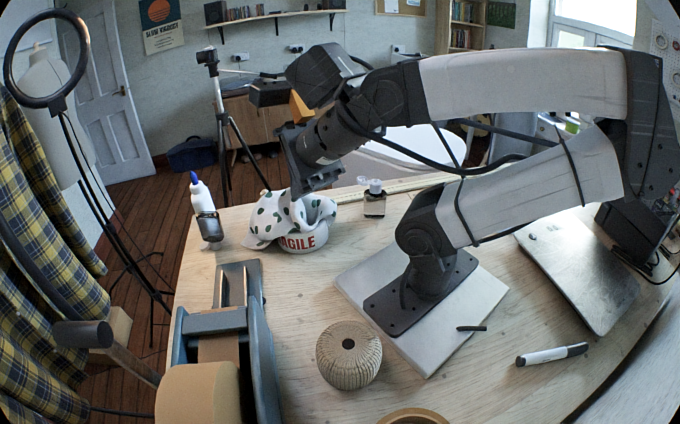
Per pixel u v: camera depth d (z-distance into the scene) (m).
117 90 1.947
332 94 0.275
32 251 0.335
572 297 0.332
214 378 0.171
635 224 0.370
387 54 2.644
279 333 0.360
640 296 0.313
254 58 2.368
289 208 0.477
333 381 0.272
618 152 0.144
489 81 0.189
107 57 1.727
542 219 0.522
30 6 0.534
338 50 0.269
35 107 0.389
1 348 0.163
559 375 0.260
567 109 0.163
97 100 1.926
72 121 0.867
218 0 1.913
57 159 0.799
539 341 0.310
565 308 0.343
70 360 0.360
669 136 0.097
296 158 0.356
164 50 2.036
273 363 0.299
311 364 0.323
